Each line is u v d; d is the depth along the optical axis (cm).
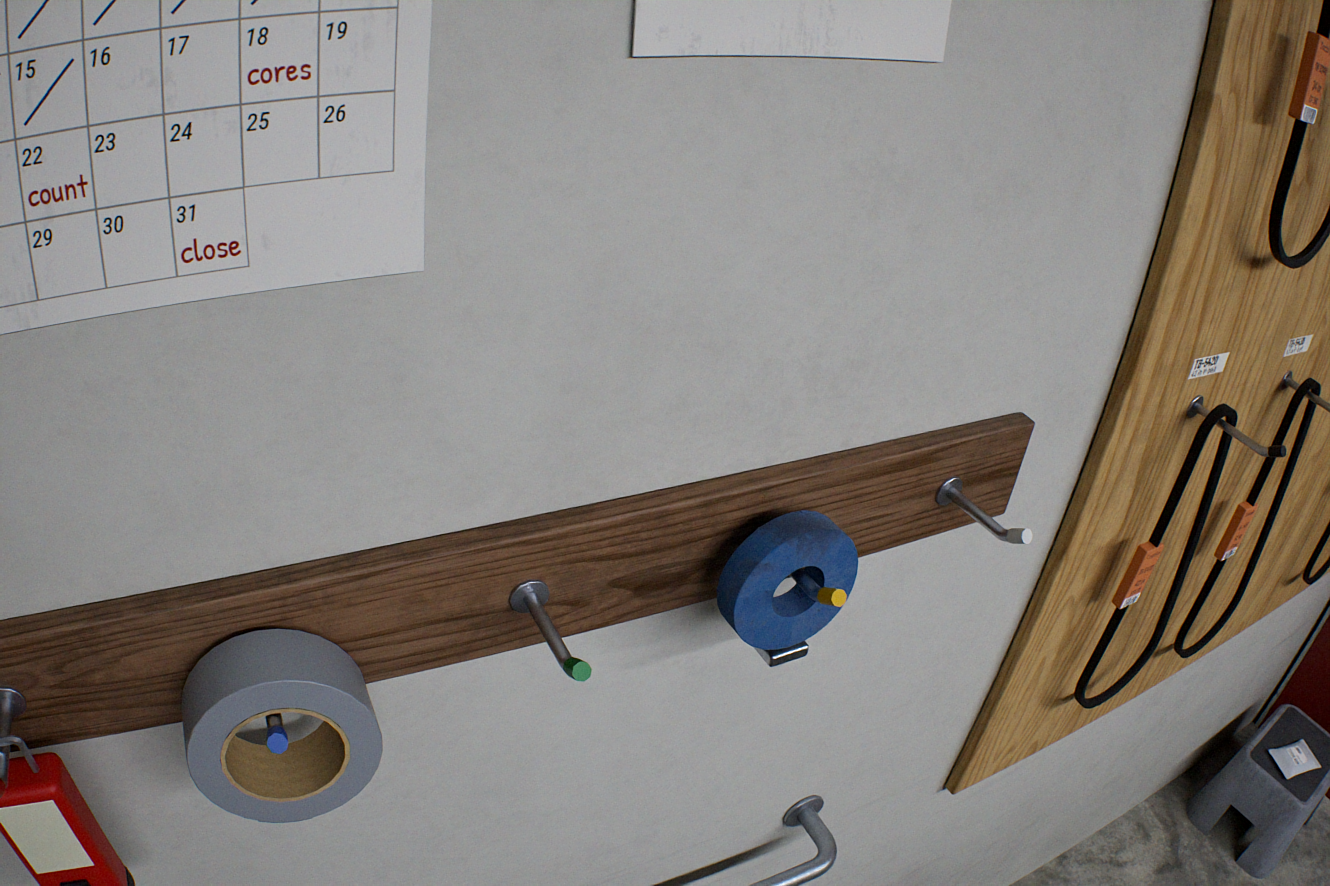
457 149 45.6
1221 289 80.8
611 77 47.0
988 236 65.4
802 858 110.1
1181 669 136.9
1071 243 70.0
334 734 55.3
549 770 76.7
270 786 52.9
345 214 44.4
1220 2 61.8
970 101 57.9
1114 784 163.6
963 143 59.7
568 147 48.2
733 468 66.6
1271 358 94.2
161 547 49.6
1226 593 128.4
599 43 45.6
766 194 55.3
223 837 64.5
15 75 32.6
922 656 94.0
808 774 97.3
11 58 32.1
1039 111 61.0
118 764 56.2
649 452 62.3
